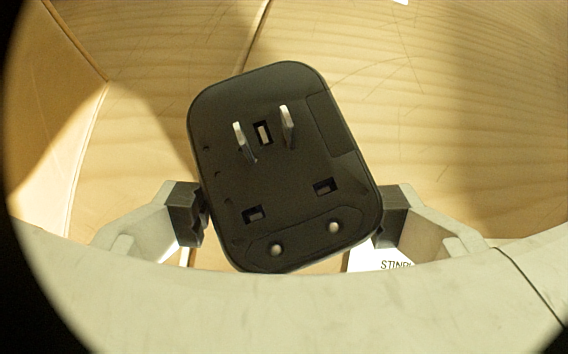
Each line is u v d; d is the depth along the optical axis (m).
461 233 0.070
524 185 0.141
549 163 0.148
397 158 0.145
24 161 0.080
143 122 0.144
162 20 0.175
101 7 0.183
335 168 0.085
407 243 0.087
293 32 0.173
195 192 0.088
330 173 0.085
